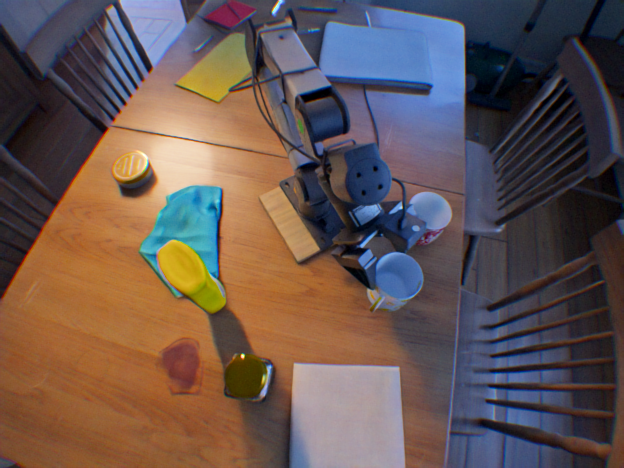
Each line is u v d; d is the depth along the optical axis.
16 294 0.646
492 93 1.920
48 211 1.601
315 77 0.481
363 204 0.406
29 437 0.527
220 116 0.878
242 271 0.683
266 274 0.681
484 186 1.166
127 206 0.747
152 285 0.664
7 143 1.809
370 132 0.861
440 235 0.729
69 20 0.920
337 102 0.467
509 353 0.831
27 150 1.784
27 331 0.612
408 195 0.775
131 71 2.091
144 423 0.550
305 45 1.026
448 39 1.065
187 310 0.643
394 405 0.568
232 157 0.815
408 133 0.863
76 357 0.595
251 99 0.909
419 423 0.561
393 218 0.460
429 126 0.877
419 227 0.444
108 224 0.725
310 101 0.500
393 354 0.614
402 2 1.918
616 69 1.537
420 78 0.932
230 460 0.529
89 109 1.043
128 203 0.751
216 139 0.841
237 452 0.535
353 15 1.113
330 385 0.583
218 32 1.055
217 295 0.548
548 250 1.555
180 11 2.422
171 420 0.554
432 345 0.622
